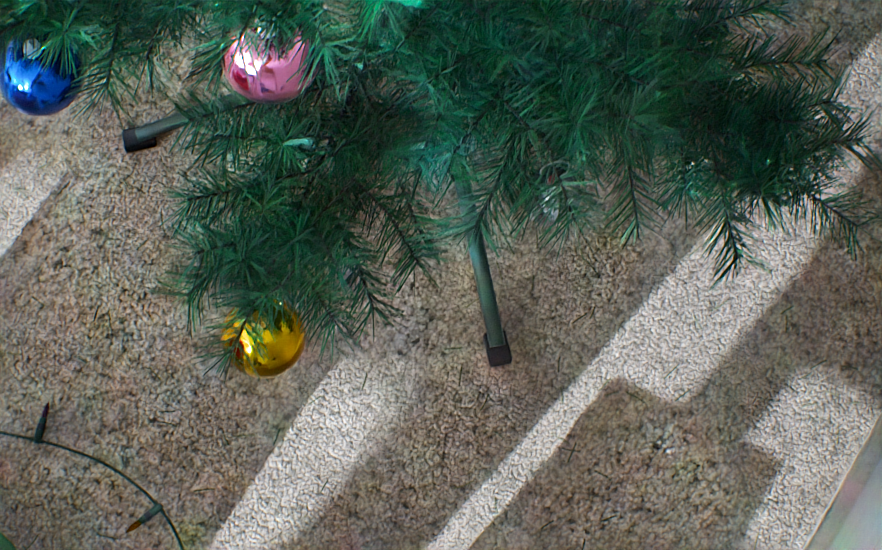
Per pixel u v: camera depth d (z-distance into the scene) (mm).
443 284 1675
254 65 1039
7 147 1729
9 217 1700
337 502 1595
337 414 1626
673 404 1630
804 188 1275
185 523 1587
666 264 1683
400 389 1636
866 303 1668
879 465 1468
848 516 1482
